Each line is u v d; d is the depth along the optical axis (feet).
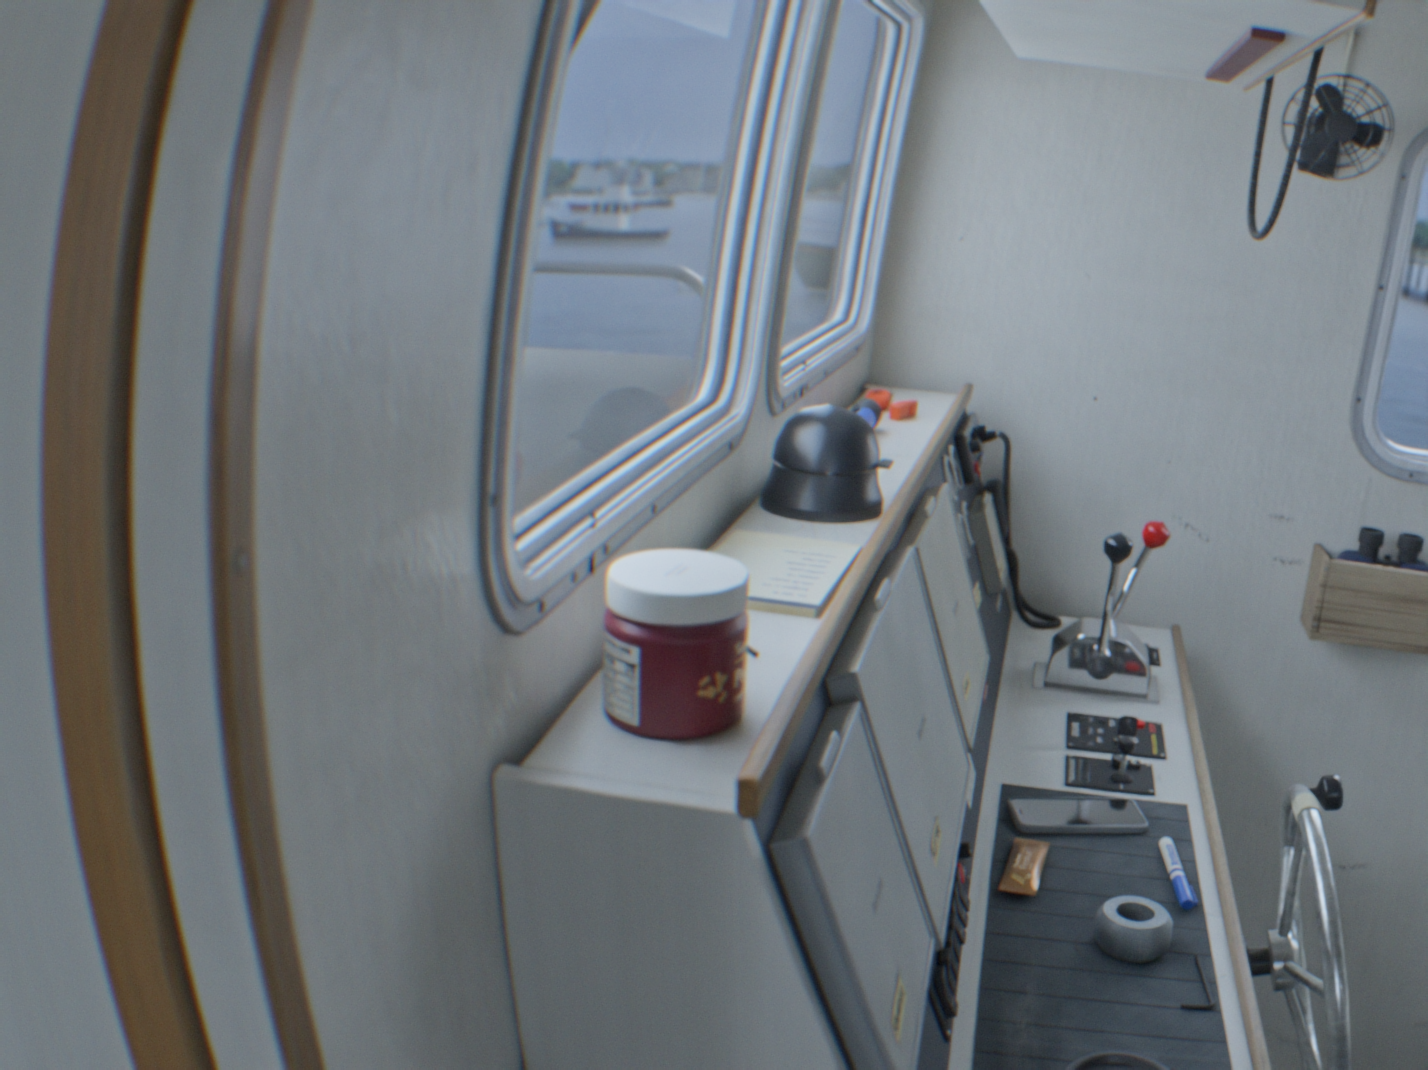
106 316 0.973
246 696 1.261
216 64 0.941
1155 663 6.981
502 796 2.311
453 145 1.627
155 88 0.902
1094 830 5.111
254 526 1.269
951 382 7.048
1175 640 7.310
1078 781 5.505
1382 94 6.387
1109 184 6.820
